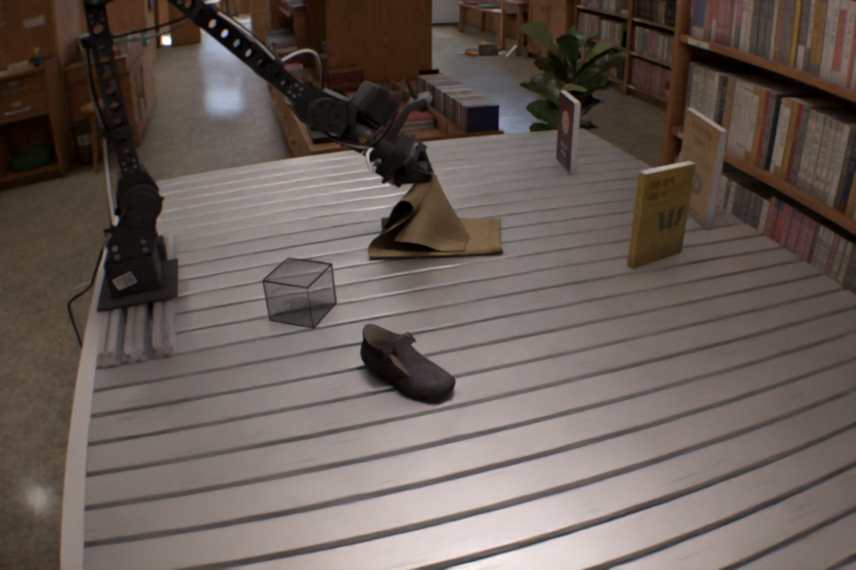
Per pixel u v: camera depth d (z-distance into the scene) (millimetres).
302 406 849
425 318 1027
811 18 1247
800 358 945
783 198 1527
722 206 1730
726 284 1135
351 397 869
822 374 910
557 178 1550
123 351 931
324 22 4149
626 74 5112
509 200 1428
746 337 1003
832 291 1131
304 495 711
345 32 3541
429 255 1191
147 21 6517
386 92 1087
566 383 909
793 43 1322
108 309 975
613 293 1100
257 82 5652
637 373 915
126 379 873
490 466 765
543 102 2927
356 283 1126
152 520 658
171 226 1318
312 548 652
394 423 821
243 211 1377
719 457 770
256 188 1491
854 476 728
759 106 1494
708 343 979
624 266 1182
